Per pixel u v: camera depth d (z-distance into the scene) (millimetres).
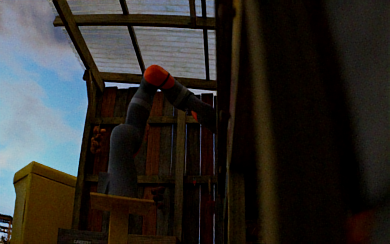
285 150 245
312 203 226
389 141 132
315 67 275
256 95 318
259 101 297
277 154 244
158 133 3272
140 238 2349
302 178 235
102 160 3190
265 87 271
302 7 307
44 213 2970
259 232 2534
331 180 232
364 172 160
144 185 3071
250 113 831
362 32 156
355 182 1108
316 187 231
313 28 294
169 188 3027
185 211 2925
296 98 263
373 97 148
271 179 238
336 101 767
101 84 3483
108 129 3331
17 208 3130
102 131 3184
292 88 267
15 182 3351
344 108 794
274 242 218
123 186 1716
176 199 2901
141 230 2876
